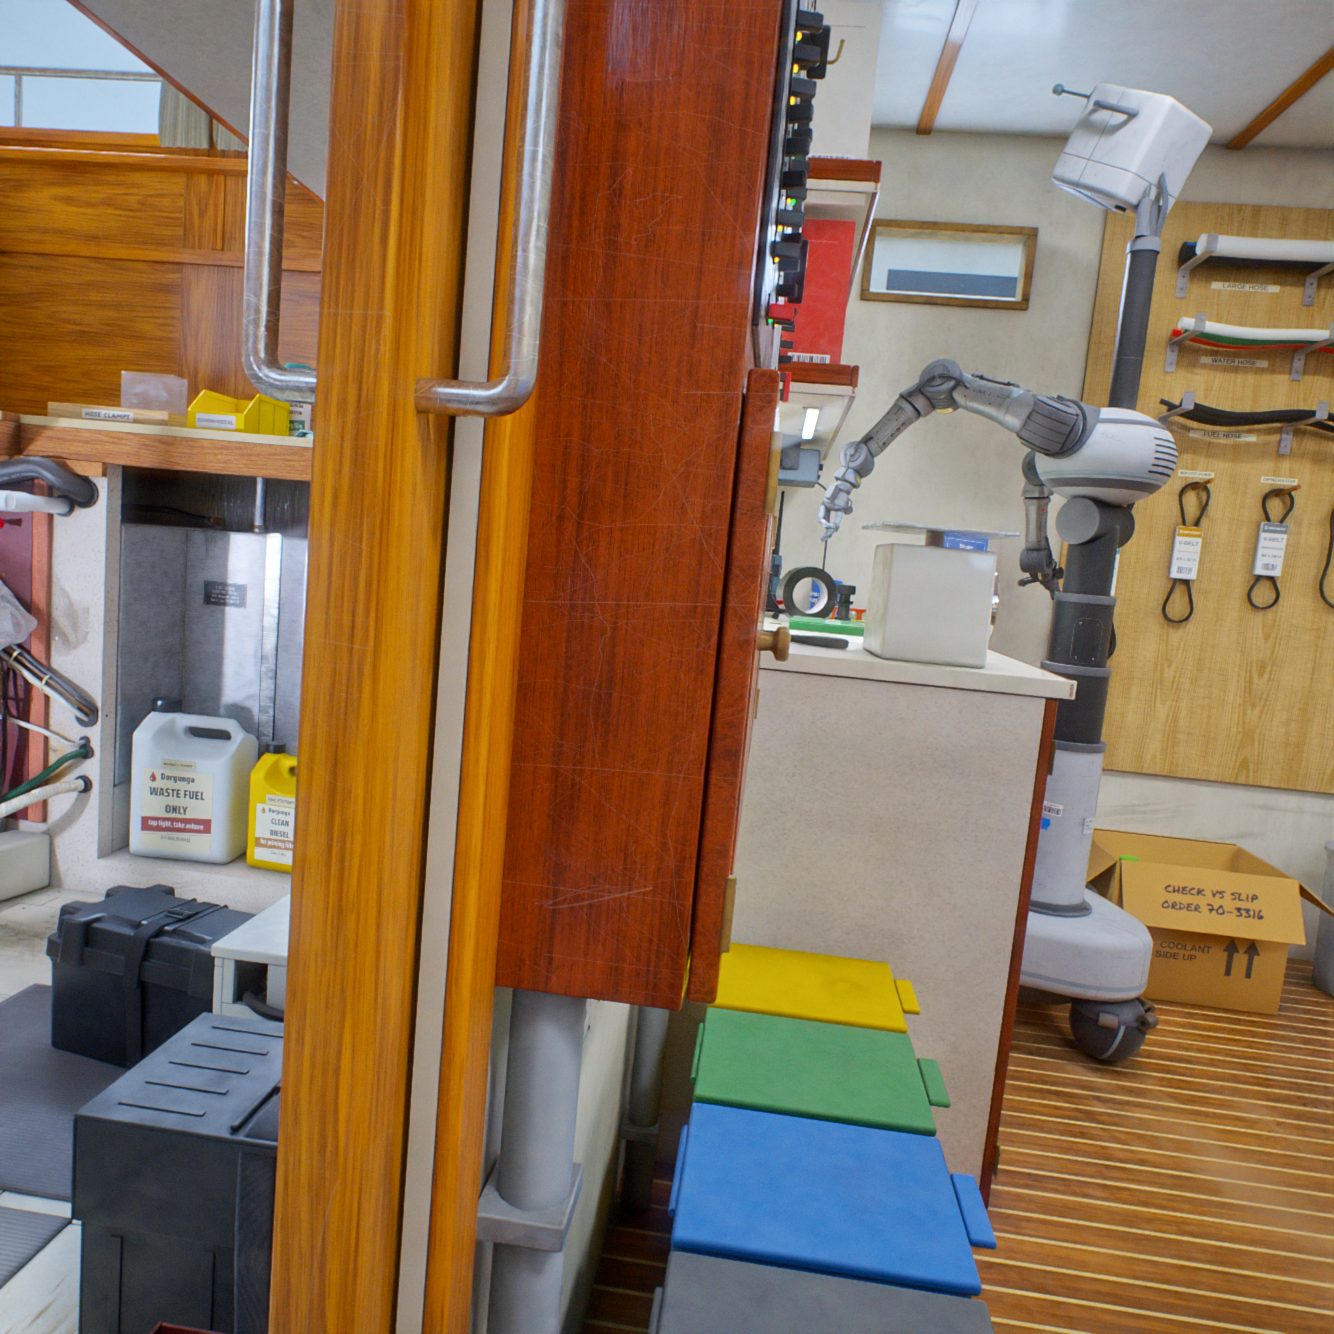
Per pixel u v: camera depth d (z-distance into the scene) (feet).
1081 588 6.351
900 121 8.064
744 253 1.556
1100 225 8.124
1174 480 8.218
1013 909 4.529
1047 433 5.932
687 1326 2.198
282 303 8.944
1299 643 8.243
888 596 4.572
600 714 1.659
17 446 7.246
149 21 2.215
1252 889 7.178
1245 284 8.003
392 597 1.271
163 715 7.694
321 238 8.844
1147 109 5.873
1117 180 6.018
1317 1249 4.644
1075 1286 4.246
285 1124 1.299
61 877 7.600
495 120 1.353
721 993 3.913
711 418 1.588
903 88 7.517
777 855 4.624
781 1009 3.820
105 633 7.381
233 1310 3.245
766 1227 2.551
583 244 1.582
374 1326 1.497
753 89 1.529
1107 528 6.255
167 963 5.083
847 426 8.511
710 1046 3.477
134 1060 5.174
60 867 7.592
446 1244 1.540
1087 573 6.329
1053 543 8.423
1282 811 8.443
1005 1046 4.606
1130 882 7.241
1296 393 8.047
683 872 1.671
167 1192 3.202
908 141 8.219
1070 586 6.406
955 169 8.202
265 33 1.246
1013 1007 4.582
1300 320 7.987
